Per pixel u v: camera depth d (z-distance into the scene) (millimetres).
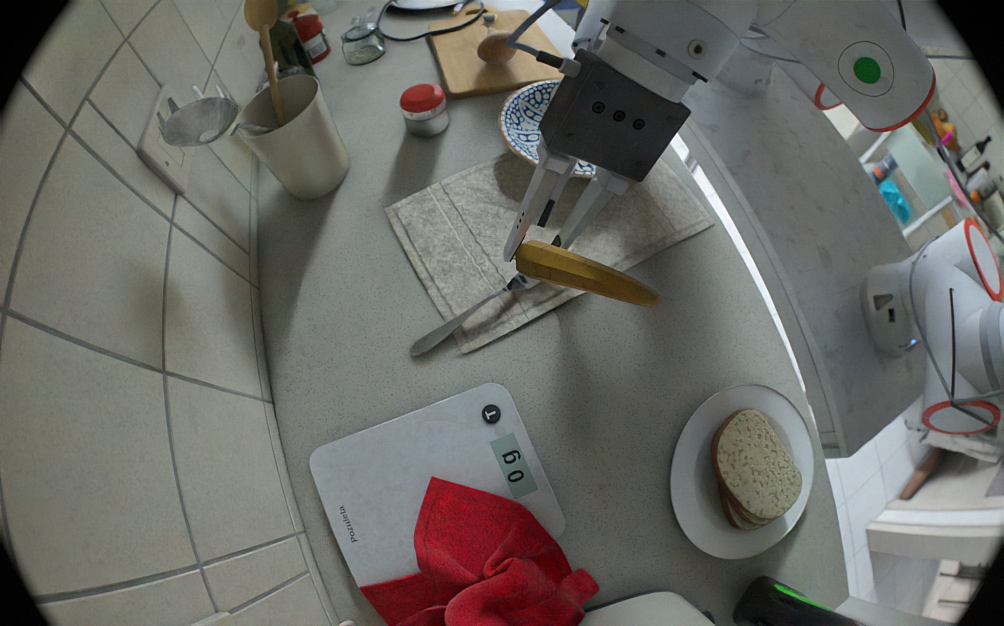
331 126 403
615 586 324
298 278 432
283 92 383
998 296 184
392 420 363
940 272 254
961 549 476
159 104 237
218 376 301
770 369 388
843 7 92
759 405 362
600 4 289
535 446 371
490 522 328
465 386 391
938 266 259
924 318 299
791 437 349
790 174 474
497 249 434
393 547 324
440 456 352
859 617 249
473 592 277
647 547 335
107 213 180
